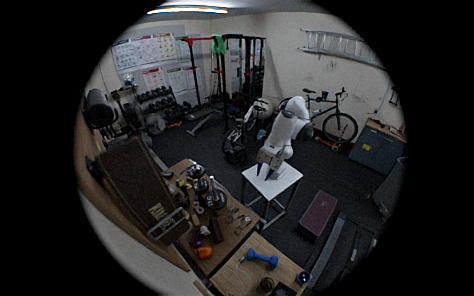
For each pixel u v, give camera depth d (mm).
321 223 1637
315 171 2556
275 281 735
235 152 2549
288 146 1114
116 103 3122
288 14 2511
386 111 2215
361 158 2547
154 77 3492
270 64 3360
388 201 1646
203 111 3507
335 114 2534
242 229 1001
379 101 2234
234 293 690
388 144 2101
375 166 2413
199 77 4445
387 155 2180
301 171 2561
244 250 876
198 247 903
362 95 2400
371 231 1572
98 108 416
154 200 326
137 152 285
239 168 2625
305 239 1679
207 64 4455
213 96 4967
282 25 2713
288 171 1438
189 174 1008
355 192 2176
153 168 309
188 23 3430
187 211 1104
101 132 705
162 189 334
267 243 907
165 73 3660
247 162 2745
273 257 786
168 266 399
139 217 309
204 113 3423
